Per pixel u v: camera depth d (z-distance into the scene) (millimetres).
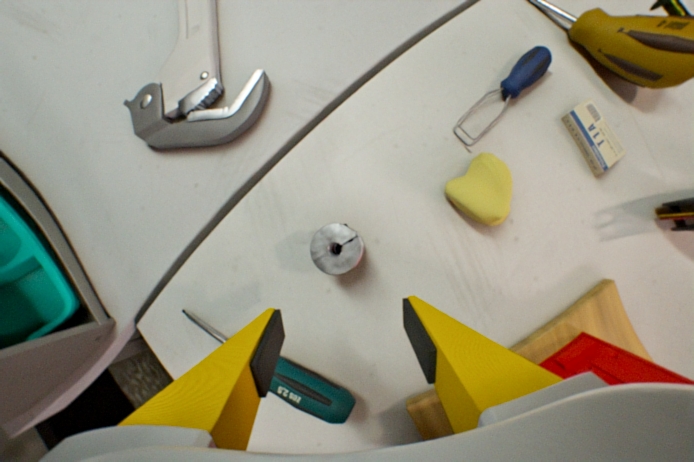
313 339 209
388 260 208
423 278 205
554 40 205
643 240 186
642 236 186
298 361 209
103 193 239
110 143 243
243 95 210
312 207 215
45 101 258
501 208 175
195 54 216
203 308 219
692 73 166
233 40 234
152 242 228
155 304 224
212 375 53
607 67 192
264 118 224
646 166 189
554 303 193
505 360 51
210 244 221
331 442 202
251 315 215
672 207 175
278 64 227
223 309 217
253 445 207
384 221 210
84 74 255
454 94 211
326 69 222
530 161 202
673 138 189
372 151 214
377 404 201
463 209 193
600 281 189
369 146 214
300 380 179
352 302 208
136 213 232
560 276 194
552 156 200
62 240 230
